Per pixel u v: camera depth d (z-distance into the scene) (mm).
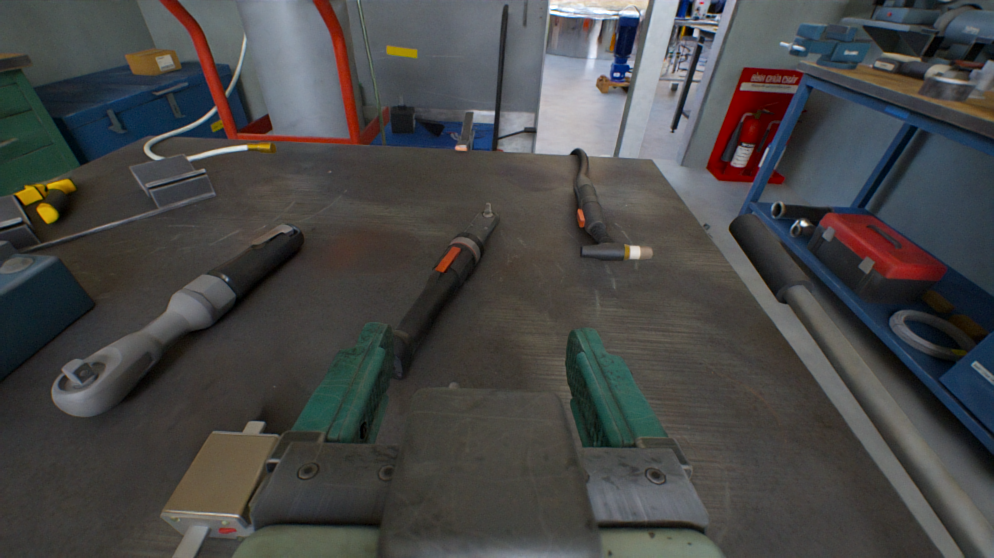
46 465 254
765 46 2479
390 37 2506
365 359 144
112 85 2009
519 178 642
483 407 76
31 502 236
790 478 263
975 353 1074
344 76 772
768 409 306
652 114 4129
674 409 304
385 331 164
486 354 343
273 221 511
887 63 1595
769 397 315
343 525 77
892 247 1451
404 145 2316
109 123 1778
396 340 308
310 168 649
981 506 1056
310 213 530
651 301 406
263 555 69
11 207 460
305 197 567
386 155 705
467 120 832
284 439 105
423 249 469
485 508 57
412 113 2415
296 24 765
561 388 317
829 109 2424
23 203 518
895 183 1984
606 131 3609
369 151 718
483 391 81
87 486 245
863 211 2082
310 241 476
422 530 53
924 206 1838
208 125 2390
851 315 1679
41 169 1473
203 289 343
